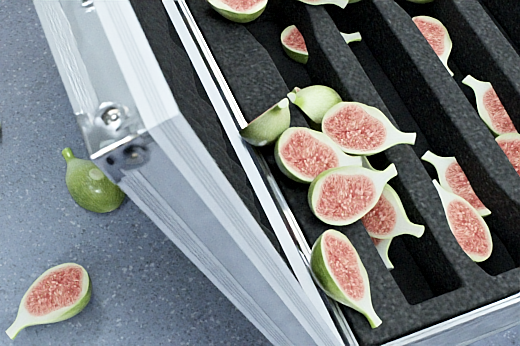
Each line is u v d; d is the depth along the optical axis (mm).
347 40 685
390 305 521
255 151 581
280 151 545
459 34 673
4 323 565
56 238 602
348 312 518
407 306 521
